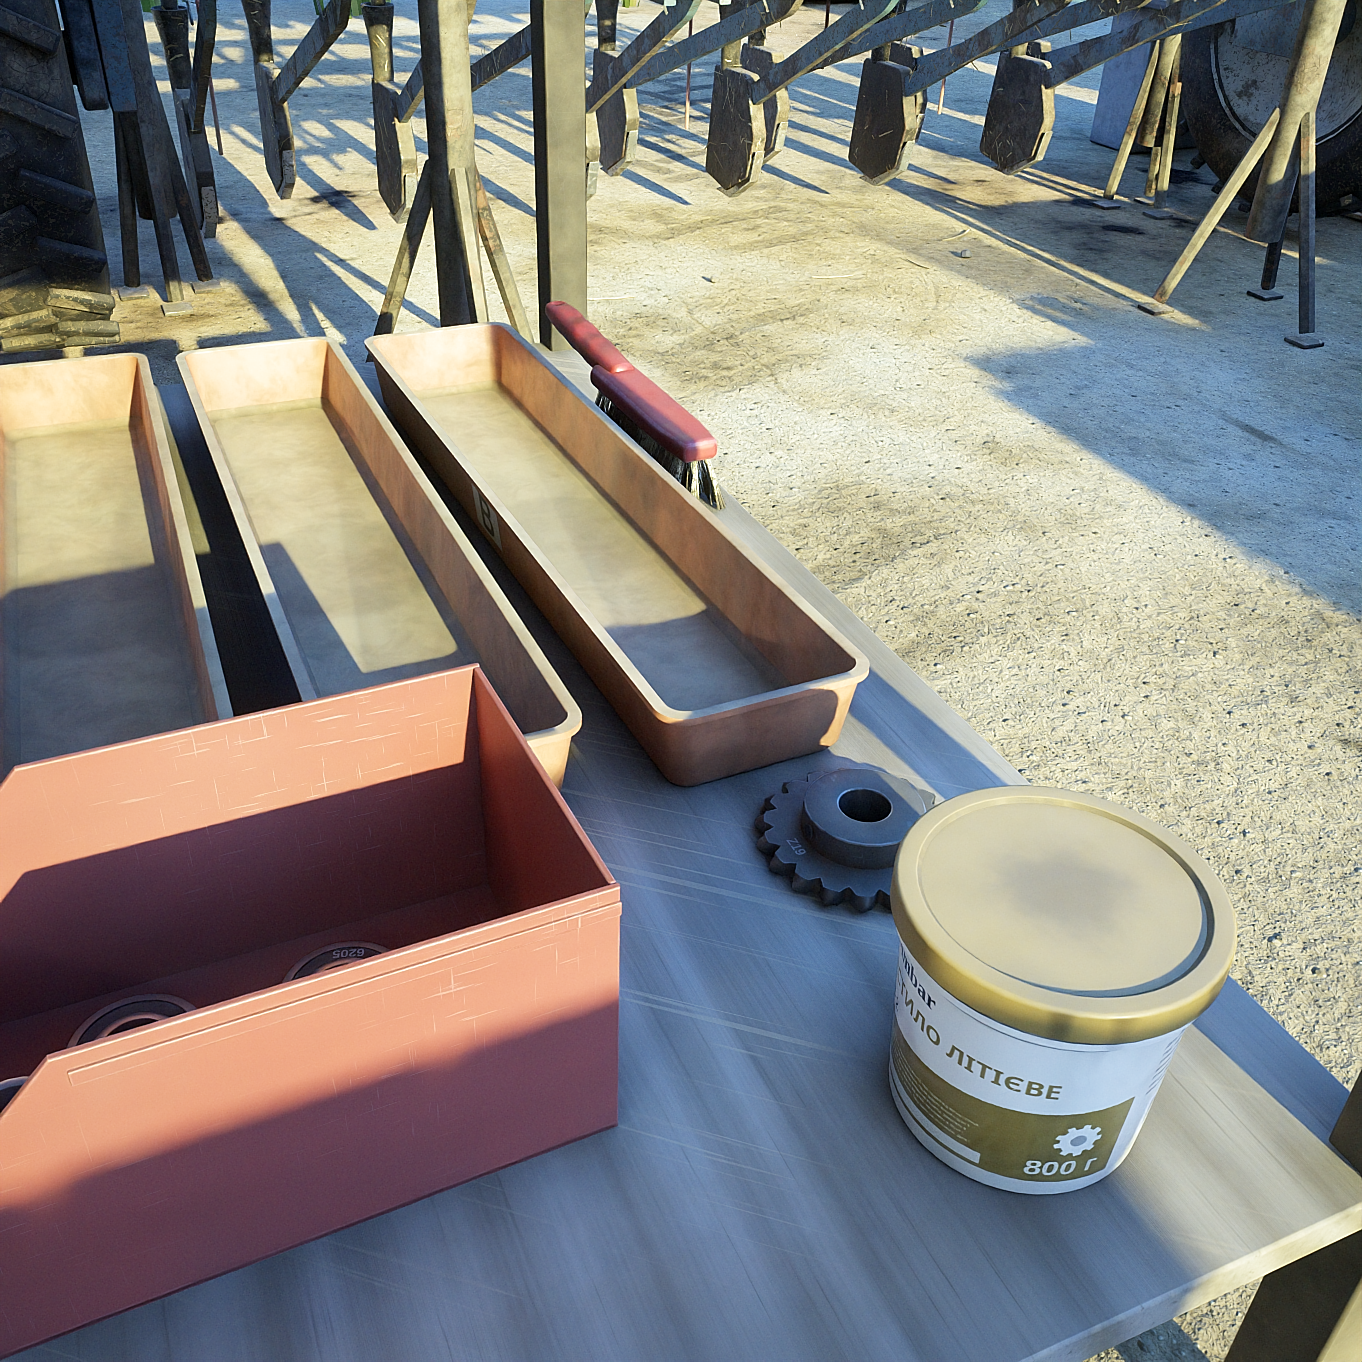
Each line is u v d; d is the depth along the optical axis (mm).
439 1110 463
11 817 495
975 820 507
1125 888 478
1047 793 519
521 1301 454
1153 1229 485
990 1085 465
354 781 556
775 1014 564
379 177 2185
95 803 508
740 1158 504
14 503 922
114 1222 421
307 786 547
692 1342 444
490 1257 467
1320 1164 511
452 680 551
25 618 800
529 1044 466
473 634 780
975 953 448
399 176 2055
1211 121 2505
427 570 856
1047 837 500
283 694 748
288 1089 425
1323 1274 538
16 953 526
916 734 737
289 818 551
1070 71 2373
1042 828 504
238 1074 412
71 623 797
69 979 544
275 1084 421
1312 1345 552
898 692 771
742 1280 463
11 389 1000
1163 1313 470
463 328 1101
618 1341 443
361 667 768
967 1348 445
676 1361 438
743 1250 472
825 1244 476
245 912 566
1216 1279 474
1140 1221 488
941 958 446
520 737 513
